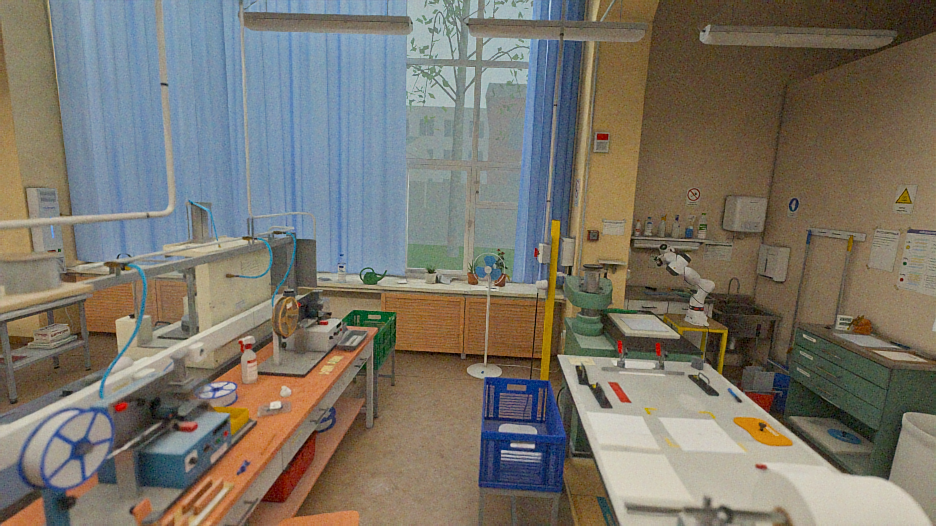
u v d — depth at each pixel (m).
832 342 2.989
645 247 4.381
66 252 4.665
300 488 2.213
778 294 4.224
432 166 4.724
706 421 1.882
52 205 4.378
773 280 4.162
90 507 1.311
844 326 3.178
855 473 2.762
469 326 4.506
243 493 1.520
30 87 4.225
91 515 1.280
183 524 1.246
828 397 2.985
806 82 3.985
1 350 4.299
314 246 3.067
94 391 1.543
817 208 3.770
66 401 1.462
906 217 2.952
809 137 3.911
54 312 4.569
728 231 4.519
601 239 4.002
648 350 2.616
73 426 1.118
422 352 4.730
